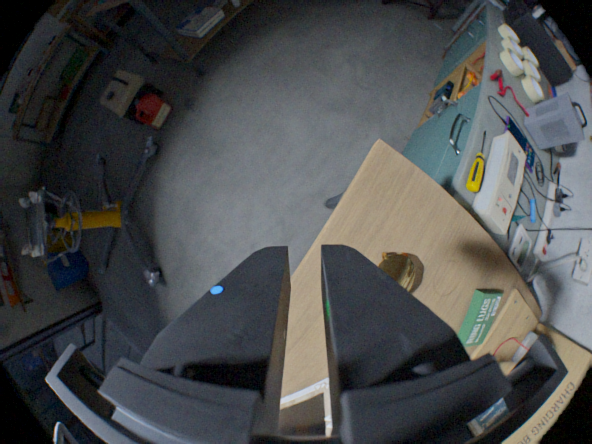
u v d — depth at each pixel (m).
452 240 0.246
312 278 0.261
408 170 0.245
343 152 1.072
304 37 1.027
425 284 0.253
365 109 1.046
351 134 1.062
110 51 1.105
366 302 0.058
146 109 0.906
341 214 0.254
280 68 1.055
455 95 0.601
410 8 0.931
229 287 0.069
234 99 1.084
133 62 1.101
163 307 1.203
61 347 1.519
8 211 0.604
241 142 1.099
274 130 1.085
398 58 0.999
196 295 1.177
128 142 1.143
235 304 0.061
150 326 1.228
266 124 1.085
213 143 1.108
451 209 0.244
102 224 0.927
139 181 1.154
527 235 0.309
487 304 0.222
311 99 1.060
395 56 0.999
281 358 0.058
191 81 1.089
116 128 1.145
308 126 1.073
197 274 1.166
